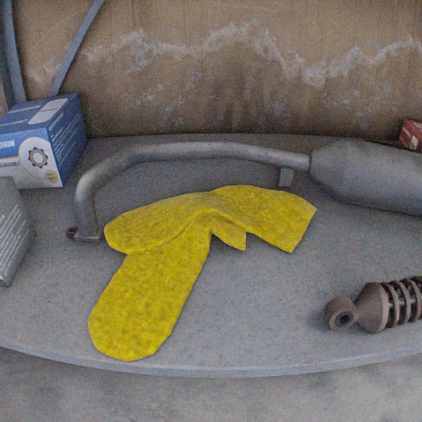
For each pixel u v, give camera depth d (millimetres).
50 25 487
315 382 379
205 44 531
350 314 273
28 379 366
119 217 425
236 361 278
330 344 285
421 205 382
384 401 337
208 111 618
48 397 349
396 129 620
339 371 387
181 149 440
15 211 358
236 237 385
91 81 572
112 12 484
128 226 406
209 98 600
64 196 477
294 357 278
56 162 471
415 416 304
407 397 333
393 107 588
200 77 573
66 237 407
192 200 410
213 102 605
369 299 274
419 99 568
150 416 346
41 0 449
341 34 502
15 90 547
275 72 562
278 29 507
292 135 614
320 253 380
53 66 544
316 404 352
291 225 404
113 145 597
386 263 361
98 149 588
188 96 598
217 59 550
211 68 561
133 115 622
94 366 288
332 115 612
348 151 398
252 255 382
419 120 600
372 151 393
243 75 569
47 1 452
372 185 390
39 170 474
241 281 353
